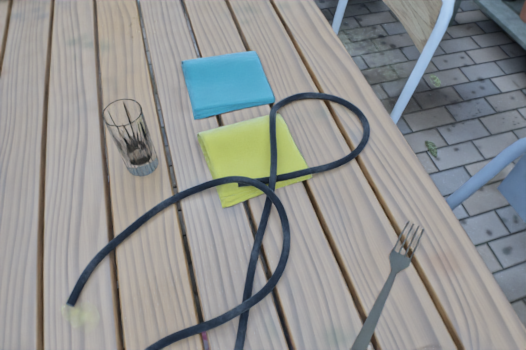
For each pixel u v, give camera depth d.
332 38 0.719
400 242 0.486
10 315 0.429
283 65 0.676
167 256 0.472
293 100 0.620
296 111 0.613
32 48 0.703
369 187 0.531
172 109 0.614
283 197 0.521
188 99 0.627
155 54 0.691
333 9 2.088
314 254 0.474
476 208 1.385
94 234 0.488
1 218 0.500
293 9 0.773
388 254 0.475
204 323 0.416
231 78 0.643
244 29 0.734
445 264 0.468
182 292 0.447
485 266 0.466
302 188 0.530
